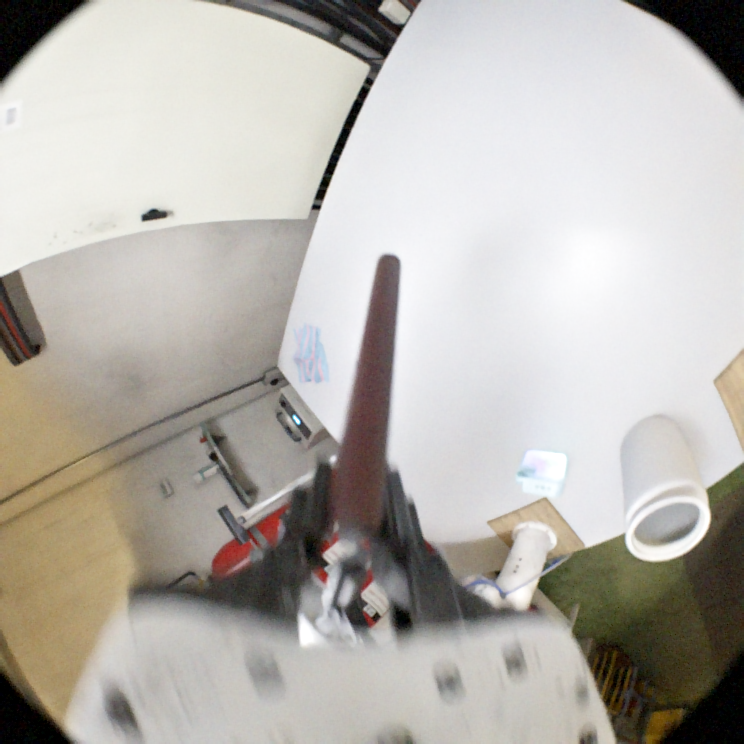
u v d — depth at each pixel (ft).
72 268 1.470
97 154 0.658
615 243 0.886
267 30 0.632
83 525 2.737
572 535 1.496
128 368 2.903
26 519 1.905
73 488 2.992
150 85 0.558
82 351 2.111
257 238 3.106
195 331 3.502
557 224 1.069
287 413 5.372
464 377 1.836
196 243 2.512
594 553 3.505
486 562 2.273
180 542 3.657
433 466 2.336
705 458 0.703
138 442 4.027
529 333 1.419
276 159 1.601
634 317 0.943
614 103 0.482
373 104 1.376
